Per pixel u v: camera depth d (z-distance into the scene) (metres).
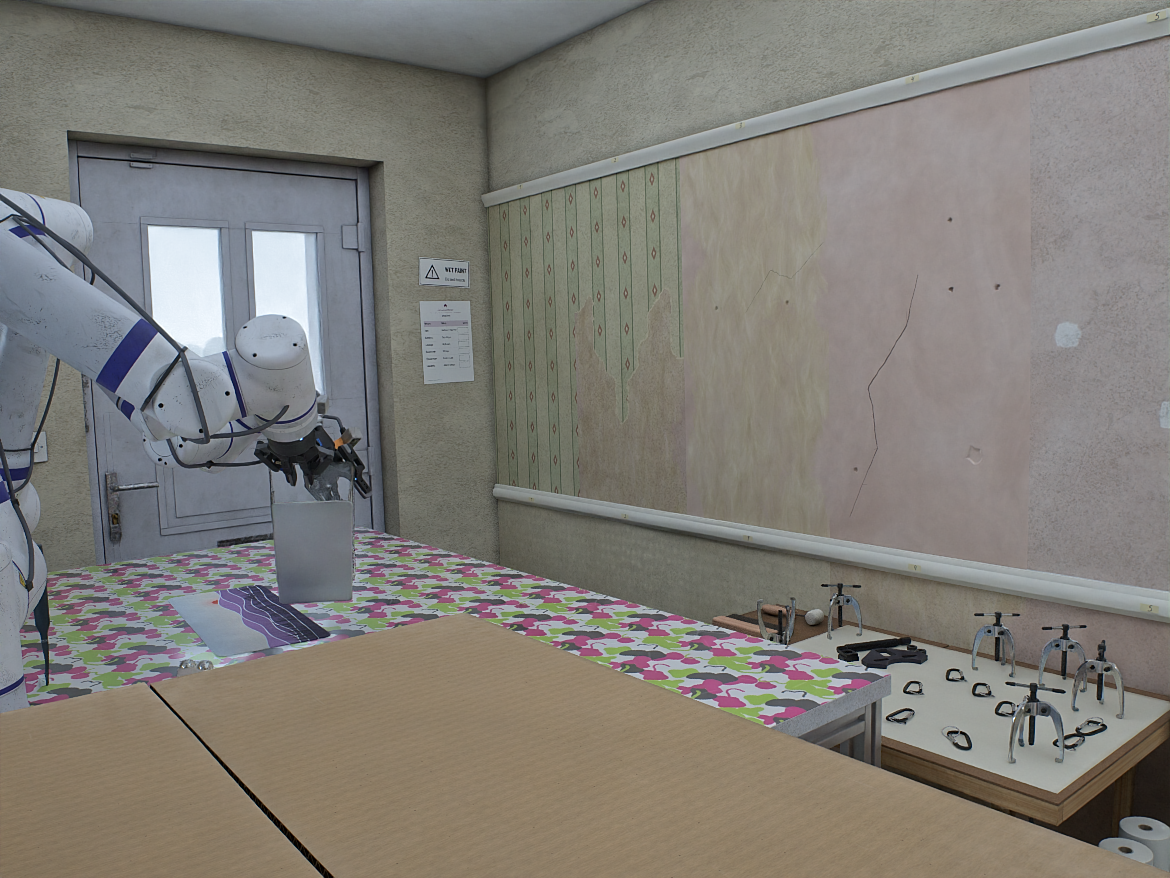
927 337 2.080
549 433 3.251
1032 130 1.850
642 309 2.822
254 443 3.081
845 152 2.208
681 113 2.642
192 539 2.969
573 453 3.151
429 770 0.423
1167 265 1.674
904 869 0.326
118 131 2.647
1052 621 1.900
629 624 1.782
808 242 2.317
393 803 0.391
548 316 3.201
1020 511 1.939
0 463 1.828
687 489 2.731
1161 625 1.730
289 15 2.703
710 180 2.560
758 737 0.448
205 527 2.988
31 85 2.497
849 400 2.260
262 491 3.102
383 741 0.457
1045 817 1.326
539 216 3.196
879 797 0.382
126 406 1.602
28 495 1.939
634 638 1.693
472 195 3.408
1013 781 1.387
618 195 2.866
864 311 2.205
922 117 2.041
